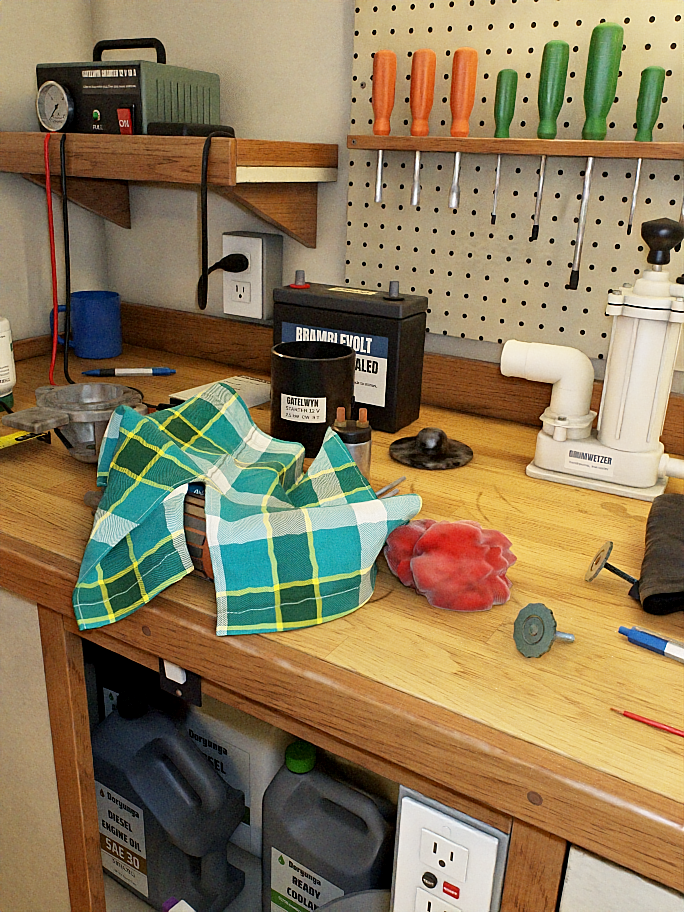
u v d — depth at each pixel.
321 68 1.068
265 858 1.171
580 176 0.913
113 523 0.615
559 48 0.846
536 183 0.941
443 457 0.887
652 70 0.807
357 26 1.001
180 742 1.164
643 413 0.801
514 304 0.996
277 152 0.977
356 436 0.787
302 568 0.581
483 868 0.532
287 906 1.170
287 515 0.594
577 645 0.565
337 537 0.589
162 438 0.662
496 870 0.534
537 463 0.867
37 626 0.747
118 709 1.195
